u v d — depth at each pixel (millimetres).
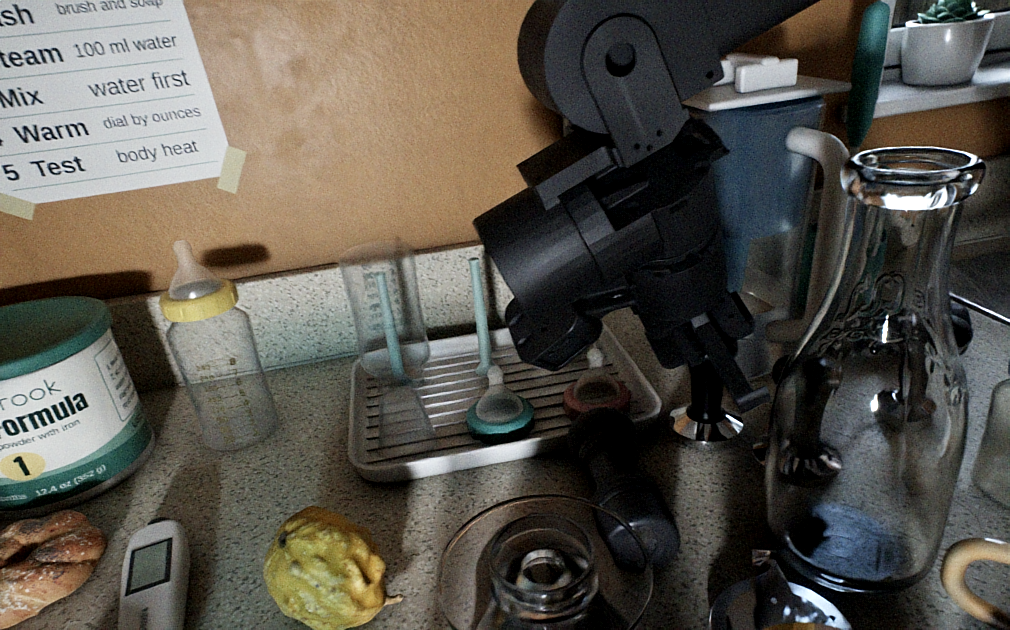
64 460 523
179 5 574
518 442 523
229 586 448
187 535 497
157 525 473
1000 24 864
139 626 397
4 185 604
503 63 653
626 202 314
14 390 489
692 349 391
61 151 600
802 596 386
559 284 317
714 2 276
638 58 270
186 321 533
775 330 571
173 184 636
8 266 637
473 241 724
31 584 437
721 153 313
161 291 669
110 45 574
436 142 671
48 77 574
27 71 570
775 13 283
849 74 736
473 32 635
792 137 502
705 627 387
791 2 282
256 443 593
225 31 592
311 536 383
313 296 691
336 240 692
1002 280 739
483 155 687
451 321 738
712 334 384
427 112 657
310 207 672
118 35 572
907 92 774
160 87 594
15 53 563
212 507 522
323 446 580
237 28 593
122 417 557
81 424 525
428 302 722
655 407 554
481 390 626
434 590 429
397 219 696
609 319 746
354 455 534
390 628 406
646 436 551
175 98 601
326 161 656
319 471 549
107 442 545
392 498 511
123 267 658
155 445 606
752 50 701
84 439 529
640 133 284
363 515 497
